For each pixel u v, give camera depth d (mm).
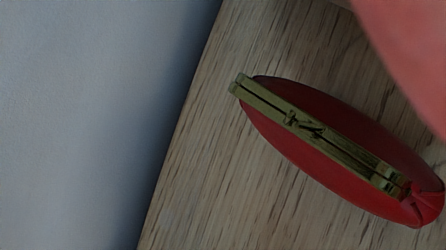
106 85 271
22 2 205
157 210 295
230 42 288
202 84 292
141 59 287
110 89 274
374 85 259
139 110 300
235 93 203
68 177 268
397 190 185
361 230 255
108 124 282
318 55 270
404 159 204
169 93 319
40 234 261
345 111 216
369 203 210
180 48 313
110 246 314
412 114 251
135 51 281
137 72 288
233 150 282
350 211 258
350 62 264
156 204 295
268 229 271
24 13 209
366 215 255
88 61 254
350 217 257
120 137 294
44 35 223
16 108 224
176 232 289
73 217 279
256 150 277
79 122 262
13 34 208
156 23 287
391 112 255
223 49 289
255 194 275
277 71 277
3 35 203
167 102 320
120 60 274
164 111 320
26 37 215
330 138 188
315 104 214
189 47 320
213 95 289
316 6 273
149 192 332
